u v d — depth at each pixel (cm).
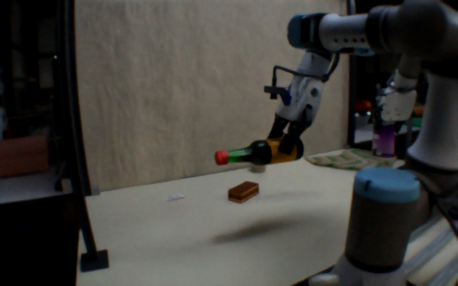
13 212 93.7
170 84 97.0
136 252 56.3
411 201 28.6
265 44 110.4
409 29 25.6
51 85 703.9
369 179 31.4
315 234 61.1
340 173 102.9
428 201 31.3
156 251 56.8
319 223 66.1
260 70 111.6
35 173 117.8
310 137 130.0
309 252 54.2
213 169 110.5
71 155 46.1
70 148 45.9
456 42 24.0
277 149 56.6
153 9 89.4
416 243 51.7
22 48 562.0
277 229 64.9
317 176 101.2
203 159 107.8
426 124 34.2
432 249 45.5
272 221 69.1
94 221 70.1
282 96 57.4
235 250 56.9
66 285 132.2
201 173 108.6
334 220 66.9
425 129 34.4
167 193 90.6
